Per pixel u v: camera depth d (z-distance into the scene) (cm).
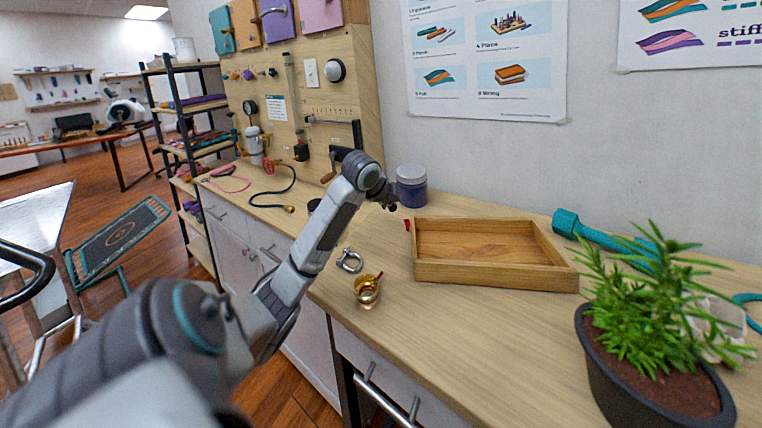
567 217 55.3
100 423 8.2
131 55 565.4
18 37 438.7
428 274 48.7
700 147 47.4
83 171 392.3
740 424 27.8
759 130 43.1
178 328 15.6
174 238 197.7
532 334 38.5
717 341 31.3
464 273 47.1
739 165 45.1
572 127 58.6
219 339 17.6
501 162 69.8
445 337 39.5
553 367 34.4
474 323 41.0
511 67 63.4
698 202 49.0
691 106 47.1
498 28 63.4
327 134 93.0
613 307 27.2
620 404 26.5
